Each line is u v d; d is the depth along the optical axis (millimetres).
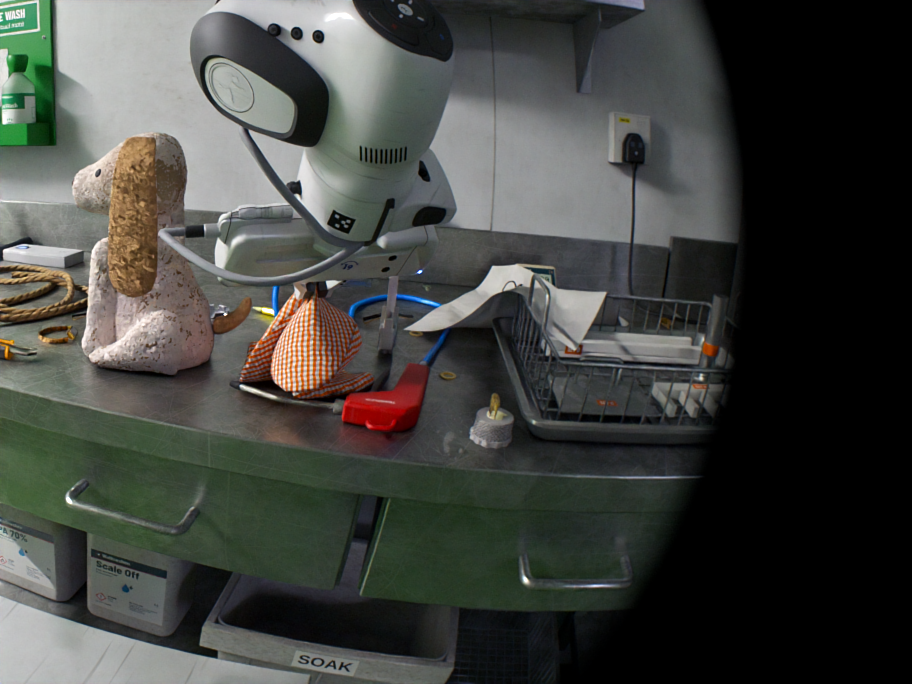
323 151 381
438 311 760
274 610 975
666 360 447
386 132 327
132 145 629
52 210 1316
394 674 598
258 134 1077
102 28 1202
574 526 355
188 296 660
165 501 584
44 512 674
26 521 1082
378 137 332
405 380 524
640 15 625
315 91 340
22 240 1322
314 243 462
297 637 911
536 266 771
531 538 380
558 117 766
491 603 403
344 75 324
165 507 585
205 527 564
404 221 404
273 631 940
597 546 338
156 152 632
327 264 419
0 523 1121
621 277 716
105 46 1206
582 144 747
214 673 289
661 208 664
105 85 1222
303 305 557
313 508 500
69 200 1314
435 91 299
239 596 862
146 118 1189
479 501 388
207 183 1147
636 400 391
